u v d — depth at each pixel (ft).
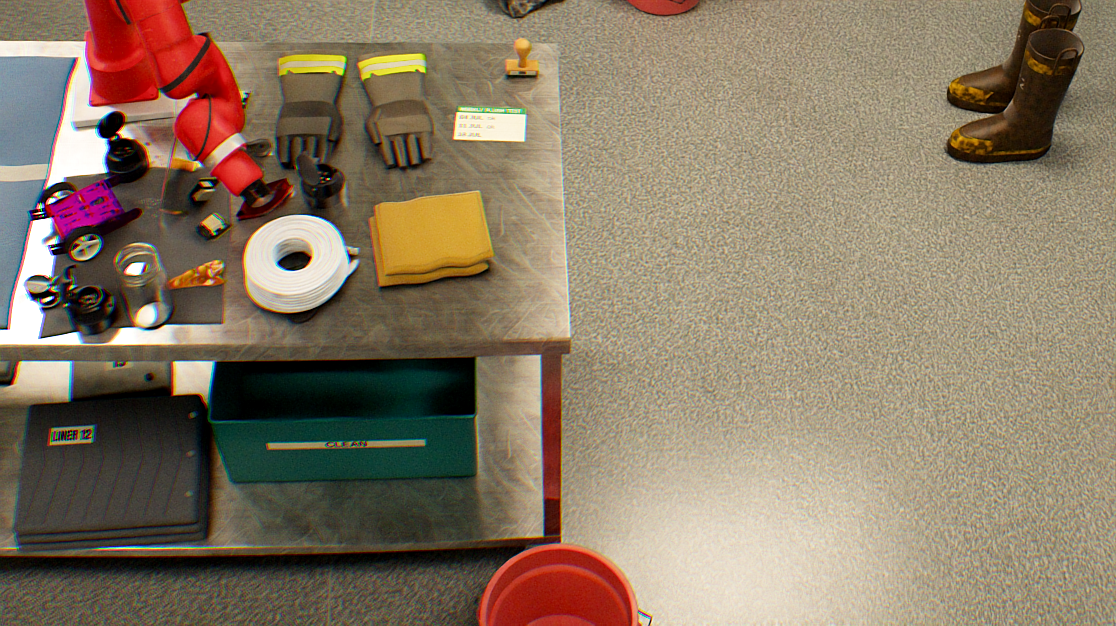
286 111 7.751
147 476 7.893
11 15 11.579
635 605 8.208
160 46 6.469
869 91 13.452
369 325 6.909
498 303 7.214
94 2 7.080
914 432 10.658
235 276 6.911
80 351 6.386
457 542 8.436
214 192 7.268
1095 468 10.757
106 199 6.859
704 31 13.572
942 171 12.860
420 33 12.672
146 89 7.570
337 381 9.045
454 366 9.376
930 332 11.431
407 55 8.307
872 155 12.816
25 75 7.506
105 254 6.782
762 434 10.341
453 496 8.654
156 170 7.272
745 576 9.429
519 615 8.597
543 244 7.579
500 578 8.140
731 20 13.780
